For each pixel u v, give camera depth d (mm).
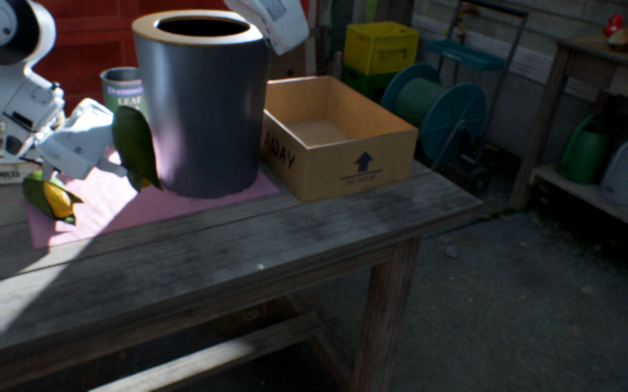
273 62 3294
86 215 927
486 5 2449
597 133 2378
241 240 891
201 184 977
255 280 831
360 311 1901
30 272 794
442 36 3477
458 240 2332
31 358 761
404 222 969
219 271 816
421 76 2642
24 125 772
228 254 855
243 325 1804
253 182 1056
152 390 1318
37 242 852
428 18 3559
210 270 817
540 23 2856
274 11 605
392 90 2589
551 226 2478
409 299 1973
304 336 1524
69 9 2887
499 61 2365
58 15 2874
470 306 1958
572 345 1814
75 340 713
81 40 2981
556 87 2258
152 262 826
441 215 1001
